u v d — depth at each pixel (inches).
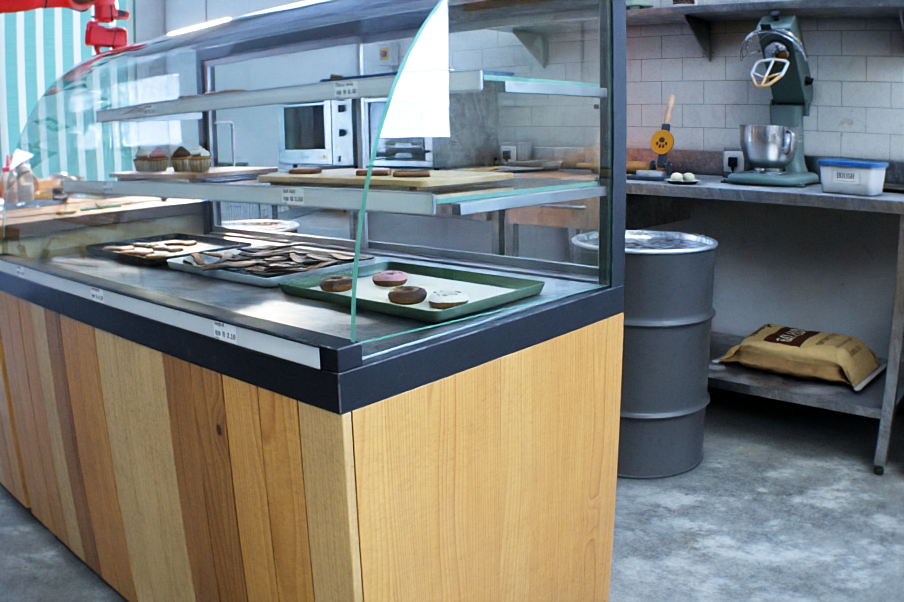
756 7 108.99
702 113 129.13
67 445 67.90
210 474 50.19
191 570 55.05
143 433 56.00
